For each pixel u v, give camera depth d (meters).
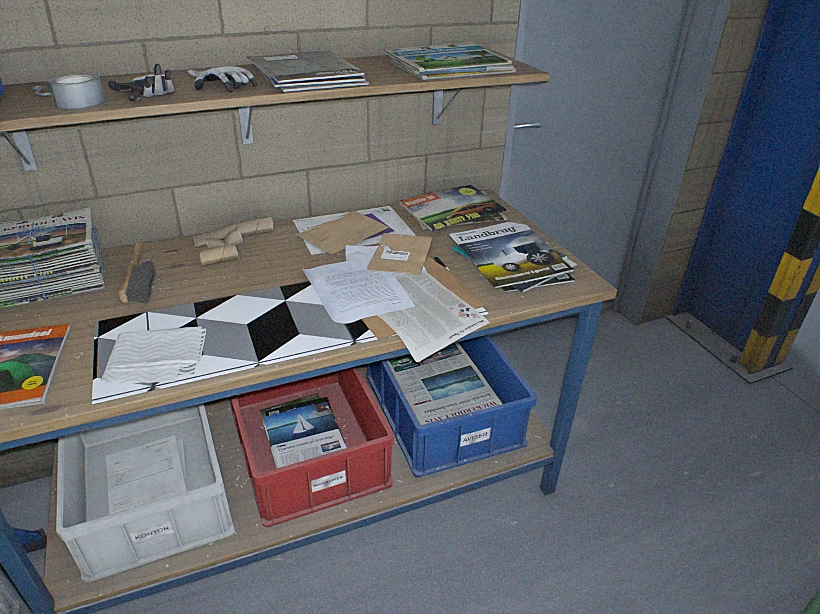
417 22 1.719
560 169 2.424
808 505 2.033
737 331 2.733
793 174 2.324
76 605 1.468
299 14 1.585
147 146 1.612
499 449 1.913
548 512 1.997
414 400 1.949
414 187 2.012
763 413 2.415
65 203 1.605
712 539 1.917
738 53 2.250
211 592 1.728
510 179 2.354
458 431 1.791
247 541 1.633
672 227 2.635
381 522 1.949
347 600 1.723
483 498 2.039
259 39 1.579
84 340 1.340
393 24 1.696
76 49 1.426
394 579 1.783
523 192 2.413
